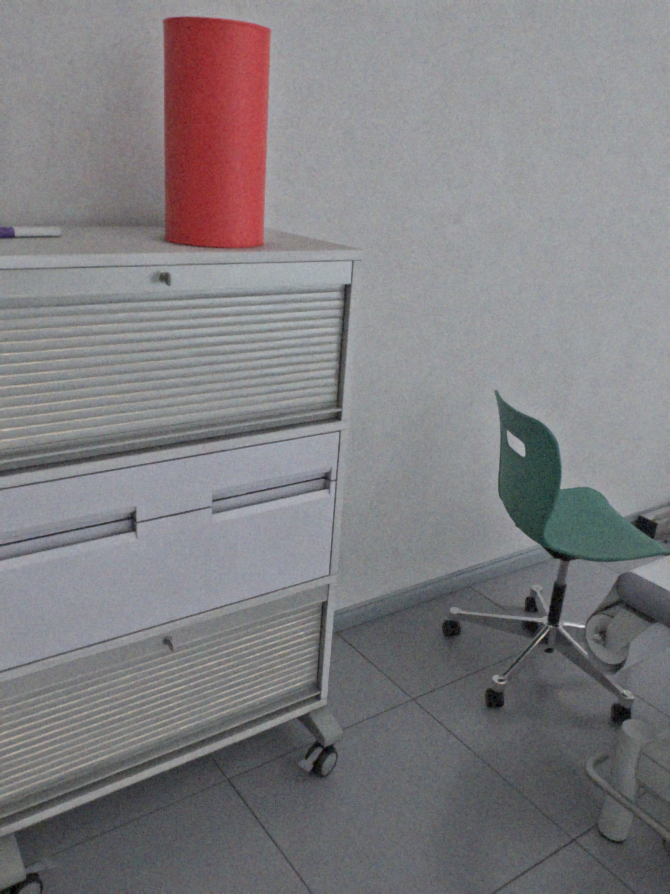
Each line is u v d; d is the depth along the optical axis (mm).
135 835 1803
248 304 1556
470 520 2848
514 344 2669
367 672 2424
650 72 2610
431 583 2830
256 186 1515
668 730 1929
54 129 1631
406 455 2547
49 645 1526
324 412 1723
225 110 1426
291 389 1683
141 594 1610
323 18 1889
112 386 1449
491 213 2411
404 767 2060
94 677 1637
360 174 2094
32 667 1518
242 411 1630
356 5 1927
